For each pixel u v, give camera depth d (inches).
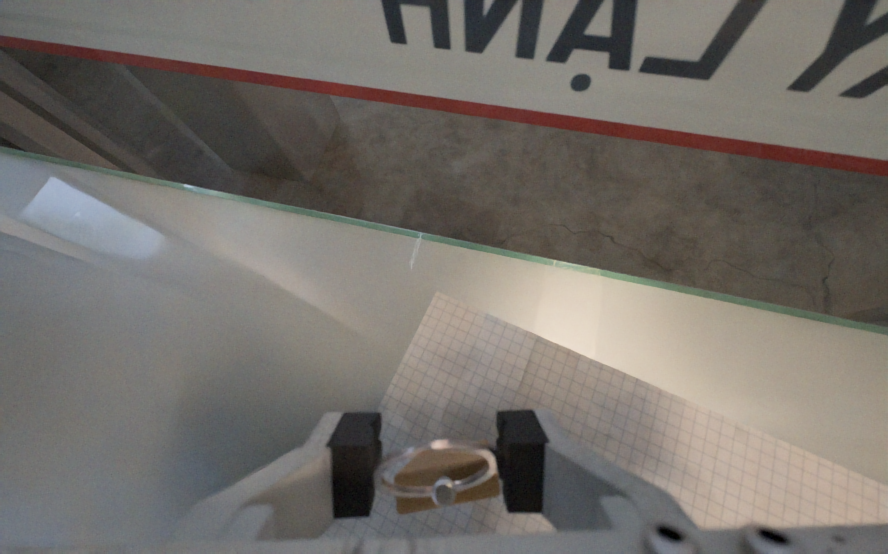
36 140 11.89
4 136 12.19
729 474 5.12
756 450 5.21
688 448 5.27
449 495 3.26
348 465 2.95
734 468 5.14
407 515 5.17
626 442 5.35
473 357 5.98
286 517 2.55
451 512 5.15
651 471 5.19
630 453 5.29
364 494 2.99
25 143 12.30
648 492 2.36
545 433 3.14
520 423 3.30
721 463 5.17
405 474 3.66
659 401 5.54
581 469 2.66
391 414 5.71
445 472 3.63
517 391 5.73
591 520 2.60
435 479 3.61
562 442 2.99
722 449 5.24
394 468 5.41
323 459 2.84
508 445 3.04
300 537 2.67
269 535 2.13
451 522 5.10
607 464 2.67
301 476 2.65
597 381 5.71
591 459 2.74
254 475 2.53
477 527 5.06
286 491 2.53
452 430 5.57
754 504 4.96
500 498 5.18
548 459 2.95
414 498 3.56
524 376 5.81
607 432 5.42
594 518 2.58
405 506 3.53
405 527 5.11
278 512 2.48
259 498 2.34
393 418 5.69
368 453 2.97
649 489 2.39
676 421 5.42
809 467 5.09
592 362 5.83
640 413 5.49
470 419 5.61
